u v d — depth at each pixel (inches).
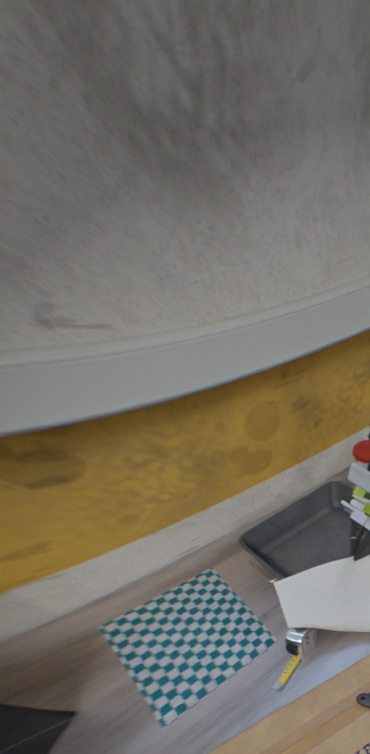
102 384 18.03
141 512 24.00
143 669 21.96
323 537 29.53
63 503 20.92
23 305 16.47
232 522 29.94
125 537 24.33
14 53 14.49
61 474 20.09
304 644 20.77
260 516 31.88
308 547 28.76
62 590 23.92
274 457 28.95
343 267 24.61
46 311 16.87
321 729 19.23
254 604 25.11
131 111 16.22
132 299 18.25
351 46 20.23
